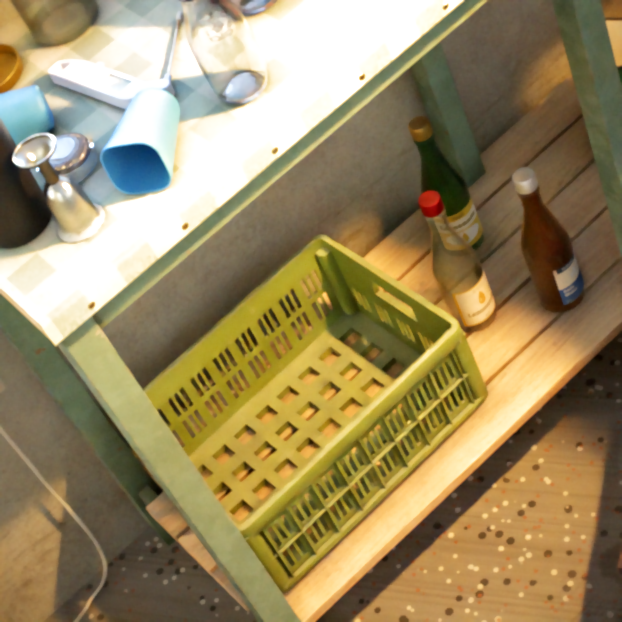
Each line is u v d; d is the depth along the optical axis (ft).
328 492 6.531
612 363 7.523
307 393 7.291
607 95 6.179
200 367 7.061
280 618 6.433
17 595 7.461
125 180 5.065
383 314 7.264
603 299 7.120
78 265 4.917
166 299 7.174
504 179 7.812
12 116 5.280
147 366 7.296
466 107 7.851
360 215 7.731
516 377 7.000
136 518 7.734
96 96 5.412
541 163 7.799
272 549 6.463
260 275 7.486
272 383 7.402
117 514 7.635
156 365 7.330
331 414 7.163
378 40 5.139
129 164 5.102
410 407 6.615
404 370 7.187
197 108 5.224
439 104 7.436
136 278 5.117
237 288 7.429
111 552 7.735
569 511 7.078
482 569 7.035
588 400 7.432
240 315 7.074
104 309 5.092
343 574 6.636
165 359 7.348
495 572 7.003
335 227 7.658
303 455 7.116
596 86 6.108
